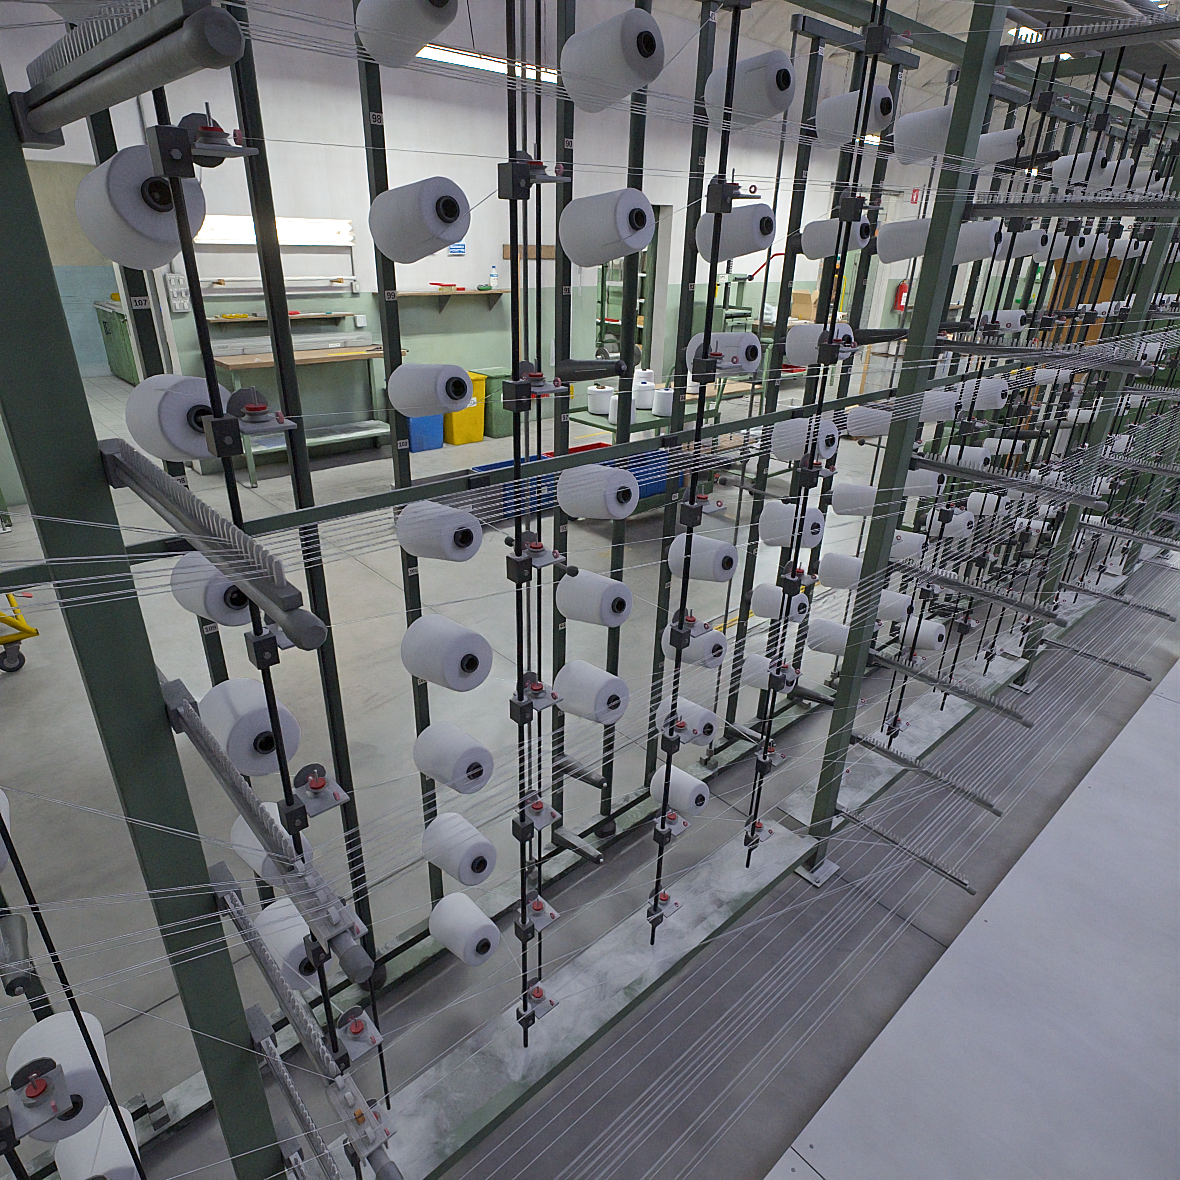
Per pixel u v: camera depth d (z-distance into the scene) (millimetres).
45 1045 1253
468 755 1574
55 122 502
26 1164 1439
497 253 6917
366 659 3378
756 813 2073
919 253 2155
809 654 3520
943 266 1561
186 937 884
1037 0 1705
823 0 1772
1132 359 1409
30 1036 1275
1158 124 3506
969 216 1539
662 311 8659
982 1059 1575
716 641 2080
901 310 11861
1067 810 2283
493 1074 1610
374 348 5966
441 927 1849
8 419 610
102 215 897
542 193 7021
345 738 1576
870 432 2403
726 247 1669
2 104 546
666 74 7512
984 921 1898
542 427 7595
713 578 1963
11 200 567
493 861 1733
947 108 1992
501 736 2883
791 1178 1365
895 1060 1568
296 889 565
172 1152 1558
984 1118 1468
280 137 5427
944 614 3832
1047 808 2588
